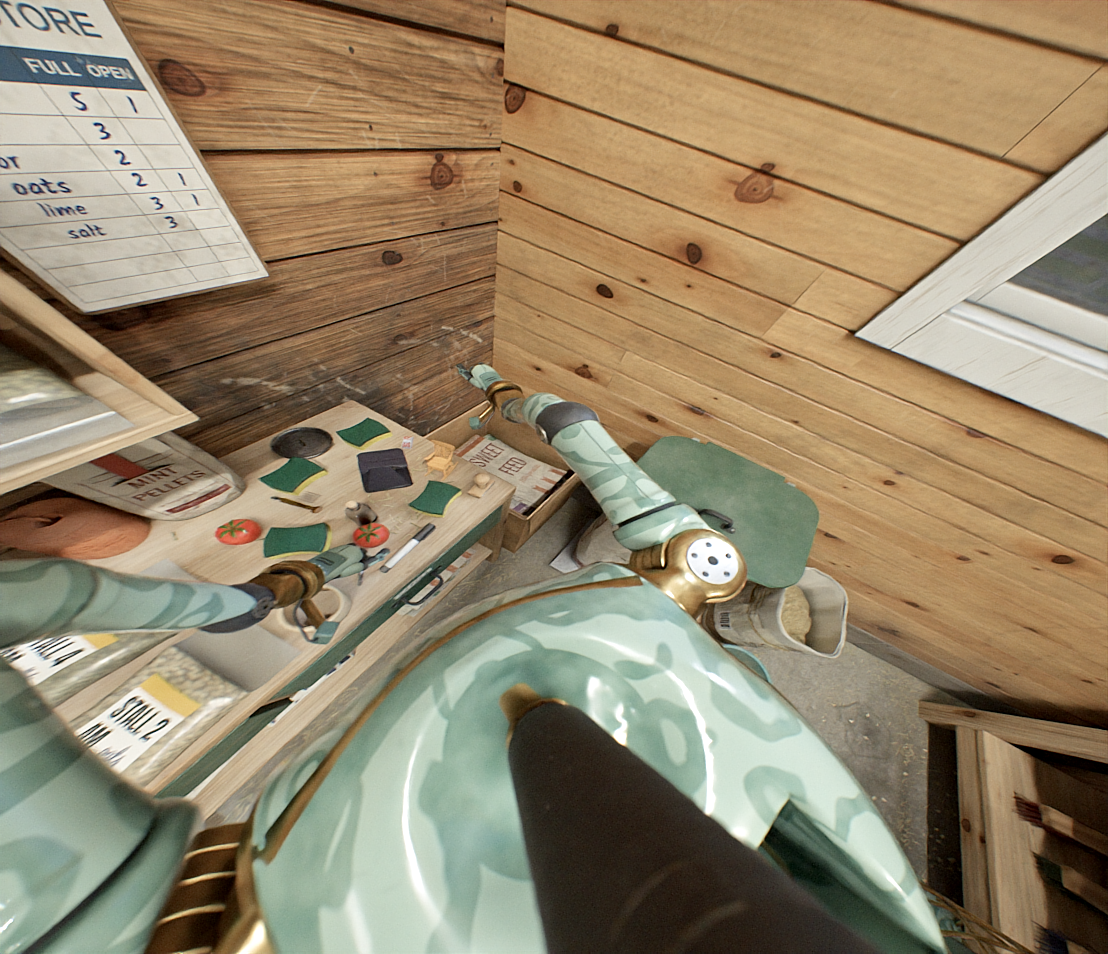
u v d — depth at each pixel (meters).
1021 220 0.442
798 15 0.412
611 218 0.678
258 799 0.167
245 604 0.301
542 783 0.104
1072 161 0.395
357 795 0.144
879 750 1.344
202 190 0.400
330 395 0.778
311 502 0.655
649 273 0.725
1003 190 0.440
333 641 0.539
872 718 1.412
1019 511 0.749
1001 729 1.225
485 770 0.163
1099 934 0.975
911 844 1.185
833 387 0.730
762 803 0.159
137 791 0.155
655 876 0.057
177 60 0.345
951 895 1.124
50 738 0.142
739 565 0.286
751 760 0.169
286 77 0.406
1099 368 0.523
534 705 0.185
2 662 0.145
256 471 0.673
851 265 0.565
